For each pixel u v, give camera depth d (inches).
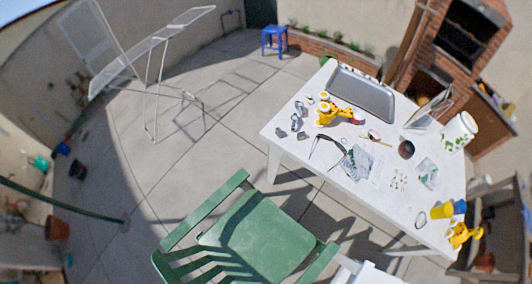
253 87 74.21
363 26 64.94
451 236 10.56
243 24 120.95
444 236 12.04
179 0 66.92
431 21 26.81
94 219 41.06
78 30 45.00
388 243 33.77
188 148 58.68
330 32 82.61
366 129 25.11
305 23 88.52
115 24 46.26
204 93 75.21
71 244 31.04
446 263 21.21
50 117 55.92
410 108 27.25
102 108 85.40
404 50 42.97
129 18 50.79
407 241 32.14
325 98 23.37
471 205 28.43
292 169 51.57
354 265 18.03
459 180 16.14
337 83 31.76
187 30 86.54
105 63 78.57
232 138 59.62
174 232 19.17
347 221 40.55
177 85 82.39
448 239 11.42
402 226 15.78
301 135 23.78
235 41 106.87
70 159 61.10
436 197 16.17
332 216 42.12
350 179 20.81
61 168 57.26
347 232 38.70
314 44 81.47
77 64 63.99
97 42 62.63
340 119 26.62
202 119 65.97
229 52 96.95
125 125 70.15
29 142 38.88
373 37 65.65
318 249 23.98
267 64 84.57
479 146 32.15
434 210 14.28
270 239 25.94
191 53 101.11
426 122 24.80
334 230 39.71
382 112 26.83
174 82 84.69
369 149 22.99
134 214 44.33
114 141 64.73
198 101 68.93
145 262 34.72
